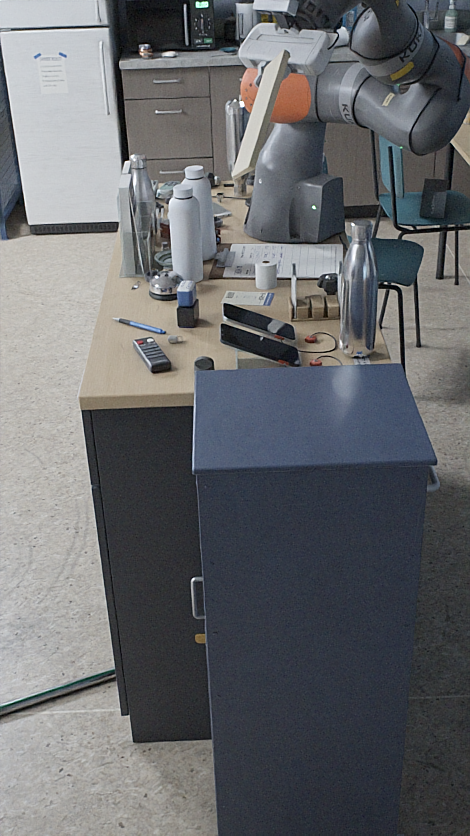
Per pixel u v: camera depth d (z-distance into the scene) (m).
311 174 2.363
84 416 1.790
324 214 2.369
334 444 1.499
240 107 2.603
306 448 1.491
